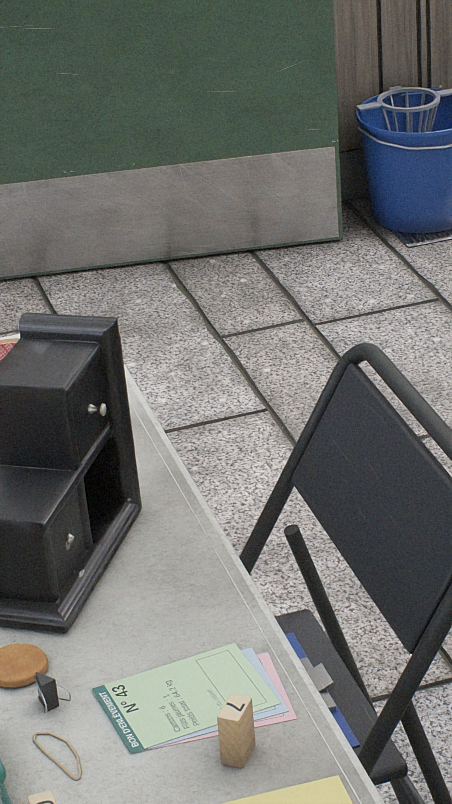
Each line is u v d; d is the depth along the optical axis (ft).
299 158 13.986
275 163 13.979
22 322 6.373
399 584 6.618
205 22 13.393
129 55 13.435
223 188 14.019
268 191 14.080
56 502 6.039
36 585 6.072
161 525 6.585
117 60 13.440
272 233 14.249
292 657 5.870
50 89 13.477
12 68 13.365
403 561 6.634
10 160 13.693
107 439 6.440
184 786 5.374
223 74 13.597
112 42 13.372
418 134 13.872
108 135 13.703
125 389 6.422
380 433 6.993
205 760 5.468
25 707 5.742
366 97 14.701
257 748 5.499
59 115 13.579
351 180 15.001
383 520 6.818
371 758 6.517
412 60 14.678
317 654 7.427
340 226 14.302
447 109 14.668
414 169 14.057
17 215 13.902
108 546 6.393
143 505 6.708
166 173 13.901
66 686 5.819
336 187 14.139
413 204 14.231
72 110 13.574
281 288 13.769
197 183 13.972
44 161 13.732
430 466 6.642
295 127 13.868
